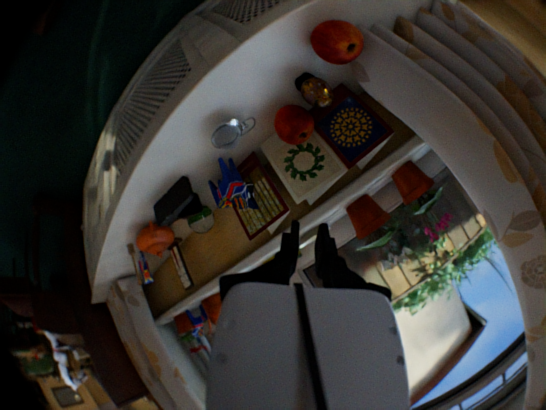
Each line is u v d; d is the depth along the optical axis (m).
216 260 0.463
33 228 0.248
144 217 0.315
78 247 0.519
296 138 0.297
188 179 0.305
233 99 0.233
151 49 0.414
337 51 0.173
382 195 0.465
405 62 0.171
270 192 0.342
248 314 0.079
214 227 0.475
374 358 0.062
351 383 0.051
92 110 0.407
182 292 0.507
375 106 0.360
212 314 0.476
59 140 0.331
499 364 0.217
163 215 0.296
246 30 0.192
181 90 0.221
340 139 0.315
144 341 0.353
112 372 0.316
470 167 0.163
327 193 0.380
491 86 0.132
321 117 0.332
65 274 0.821
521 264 0.116
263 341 0.067
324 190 0.345
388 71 0.196
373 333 0.074
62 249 0.676
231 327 0.073
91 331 0.362
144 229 0.319
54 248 0.589
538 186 0.096
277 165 0.340
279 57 0.206
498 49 0.107
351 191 0.329
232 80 0.204
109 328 0.466
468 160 0.162
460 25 0.142
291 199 0.406
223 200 0.326
